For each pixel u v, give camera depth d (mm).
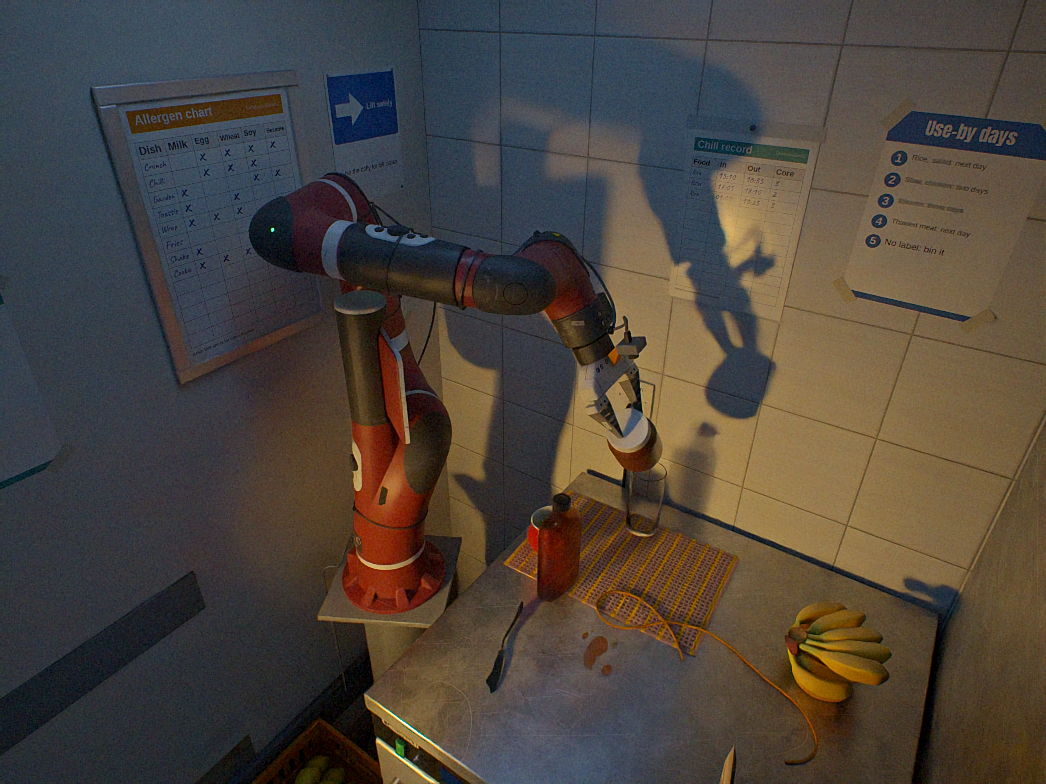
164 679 1266
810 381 1168
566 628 1159
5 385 895
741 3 984
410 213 1453
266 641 1470
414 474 1165
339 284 1342
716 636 1141
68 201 895
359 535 1243
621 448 1071
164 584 1203
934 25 870
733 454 1321
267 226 982
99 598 1104
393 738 1073
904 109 925
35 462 956
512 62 1234
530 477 1693
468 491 1866
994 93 865
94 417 1009
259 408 1265
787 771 946
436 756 987
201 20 970
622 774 940
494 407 1659
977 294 969
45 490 981
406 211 1441
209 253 1082
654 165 1163
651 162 1164
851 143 980
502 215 1395
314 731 1655
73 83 860
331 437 1452
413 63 1334
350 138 1254
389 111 1314
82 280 939
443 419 1207
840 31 930
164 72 949
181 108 978
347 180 1114
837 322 1100
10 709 1026
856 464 1185
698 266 1194
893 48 904
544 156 1279
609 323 1057
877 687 1063
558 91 1207
